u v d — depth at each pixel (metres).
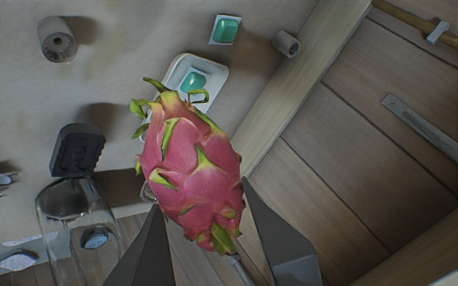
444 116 0.352
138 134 0.198
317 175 0.507
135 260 0.139
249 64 0.483
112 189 0.511
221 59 0.435
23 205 0.401
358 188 0.450
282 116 0.531
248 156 0.597
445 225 0.315
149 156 0.185
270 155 0.582
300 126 0.528
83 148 0.323
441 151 0.357
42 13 0.242
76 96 0.330
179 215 0.170
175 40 0.359
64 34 0.233
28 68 0.270
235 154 0.203
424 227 0.374
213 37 0.377
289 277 0.112
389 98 0.403
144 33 0.325
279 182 0.568
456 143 0.339
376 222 0.427
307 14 0.472
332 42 0.449
